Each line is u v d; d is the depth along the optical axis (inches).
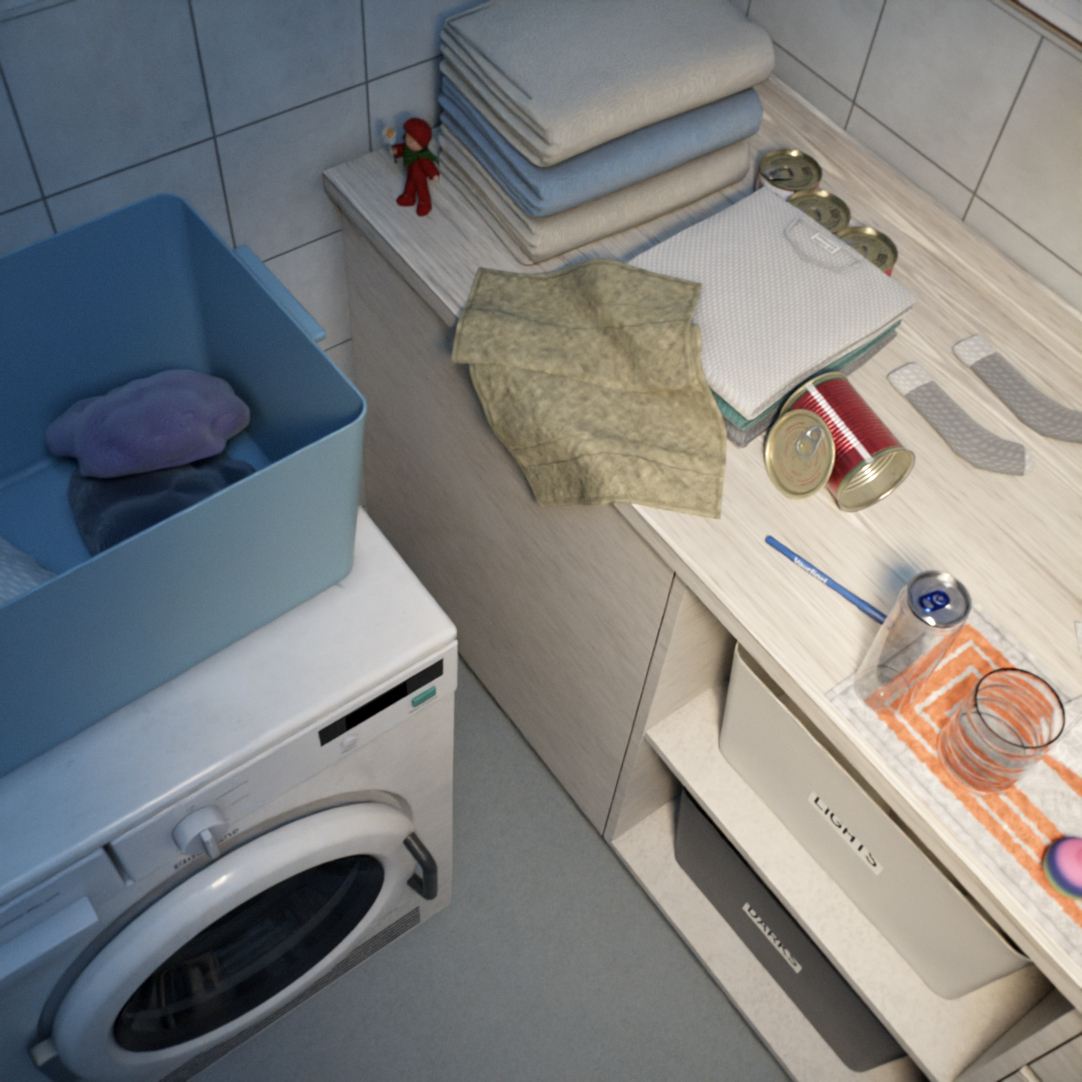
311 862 50.91
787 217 55.43
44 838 41.69
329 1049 69.94
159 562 38.98
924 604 39.63
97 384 49.79
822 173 59.30
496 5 54.39
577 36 53.35
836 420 48.13
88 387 49.59
